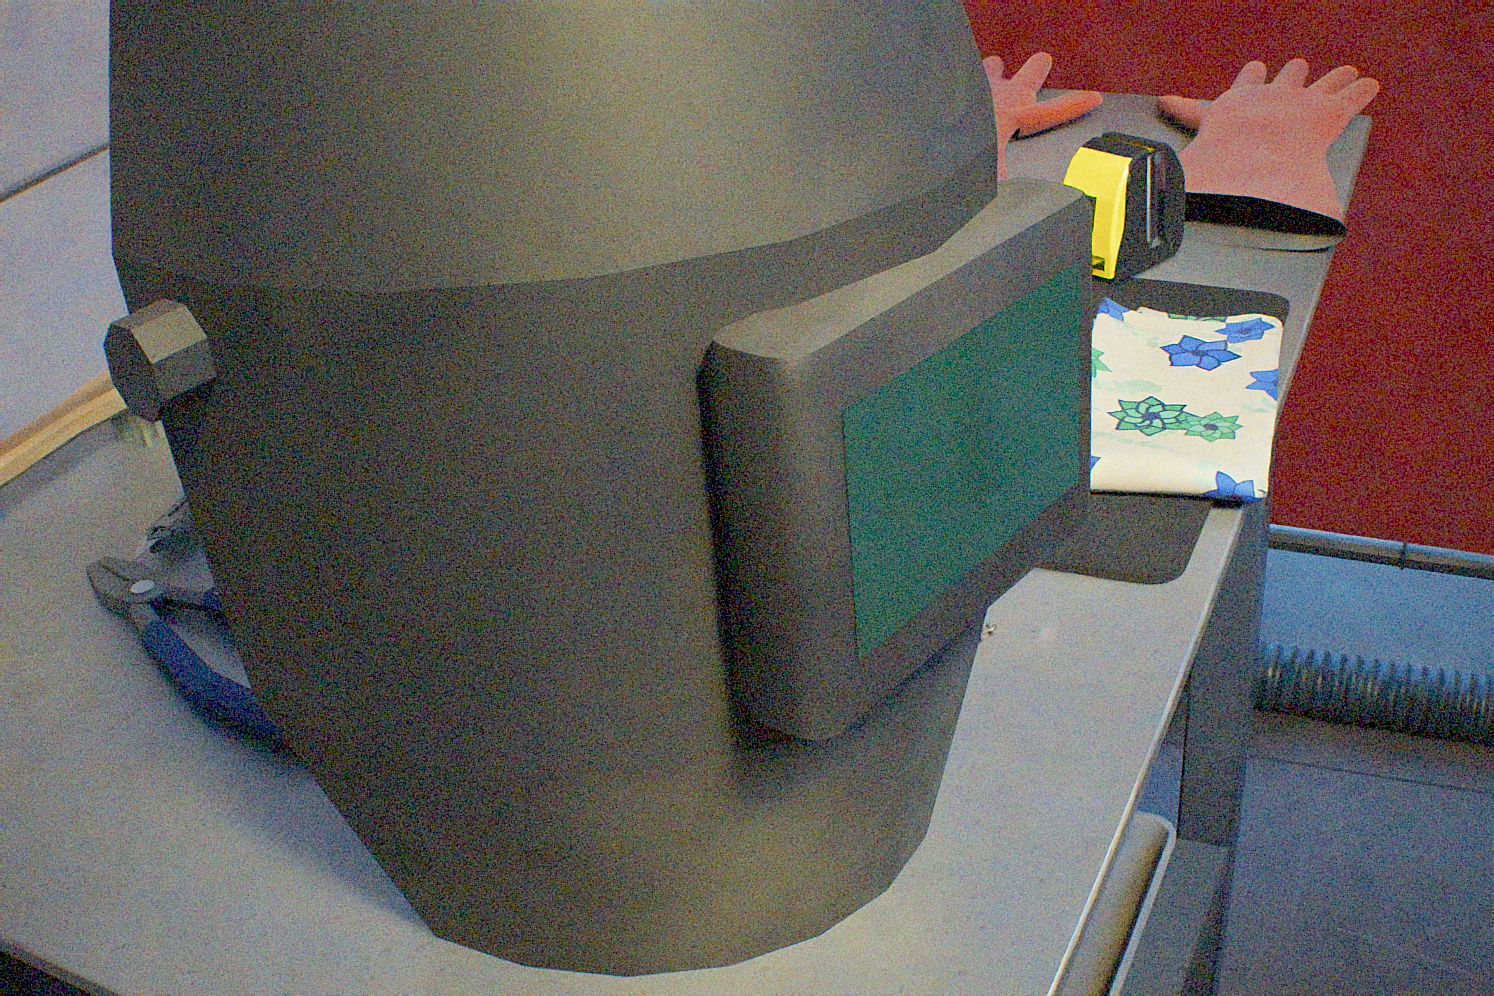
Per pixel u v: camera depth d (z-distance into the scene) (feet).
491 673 1.294
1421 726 6.063
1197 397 2.416
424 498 1.218
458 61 1.087
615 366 1.159
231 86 1.131
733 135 1.130
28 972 2.388
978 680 1.920
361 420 1.200
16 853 1.740
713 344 1.153
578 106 1.097
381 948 1.591
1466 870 5.445
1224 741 4.400
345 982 1.549
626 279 1.131
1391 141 4.816
